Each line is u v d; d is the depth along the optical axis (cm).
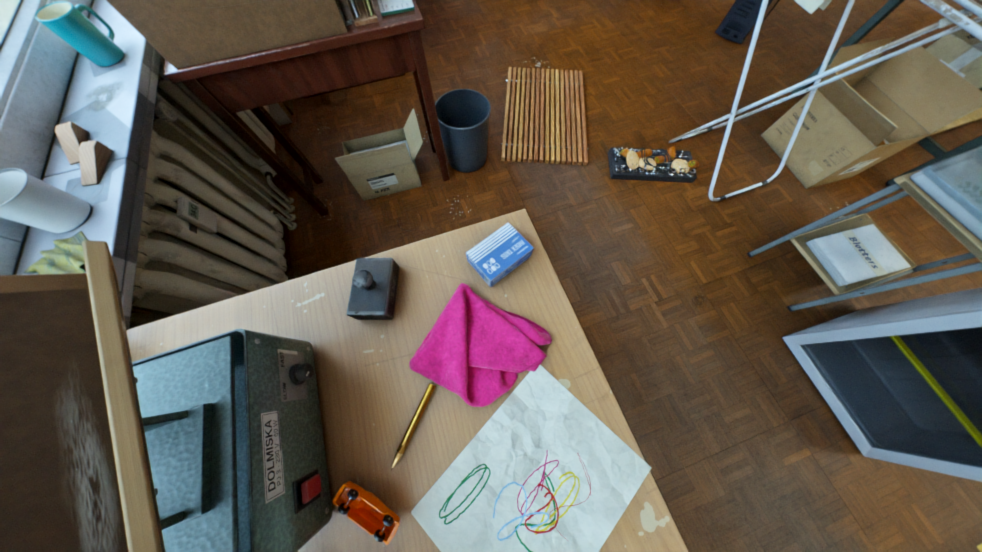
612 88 167.5
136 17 61.6
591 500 35.5
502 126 157.1
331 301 45.4
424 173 145.5
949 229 73.4
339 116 161.0
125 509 17.0
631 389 107.0
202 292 70.0
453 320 40.8
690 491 95.2
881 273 100.6
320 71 82.9
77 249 48.5
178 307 71.2
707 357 111.0
